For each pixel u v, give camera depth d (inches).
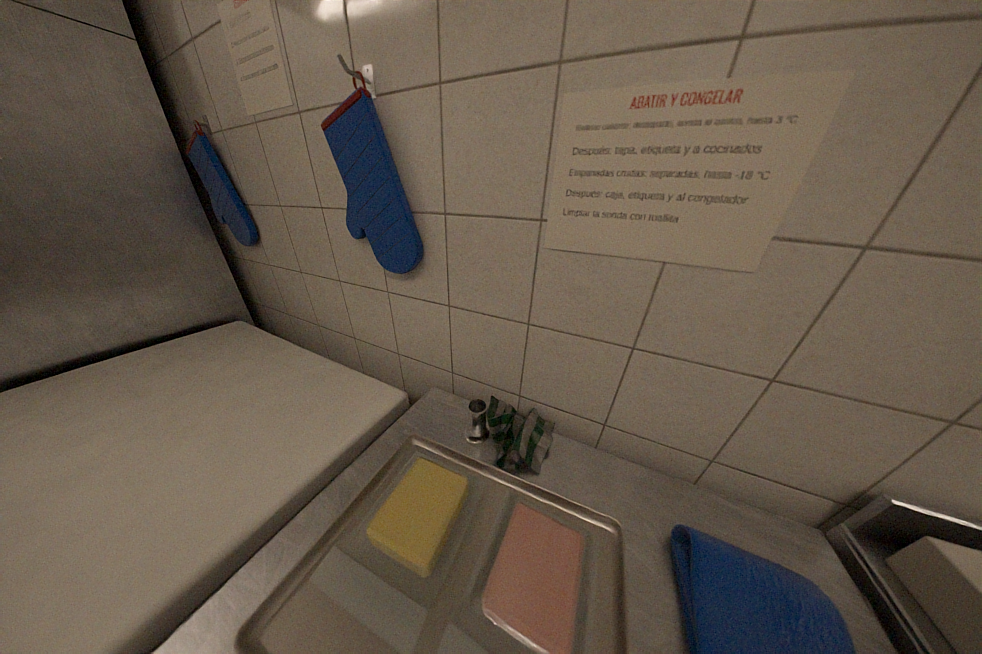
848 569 14.10
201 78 23.68
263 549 12.06
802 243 11.07
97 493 13.52
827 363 12.41
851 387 12.35
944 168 8.49
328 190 22.42
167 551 11.56
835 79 8.76
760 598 10.51
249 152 25.07
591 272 15.66
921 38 7.61
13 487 13.19
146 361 25.28
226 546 12.10
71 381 21.68
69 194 21.78
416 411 21.38
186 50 22.99
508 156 14.90
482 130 14.90
